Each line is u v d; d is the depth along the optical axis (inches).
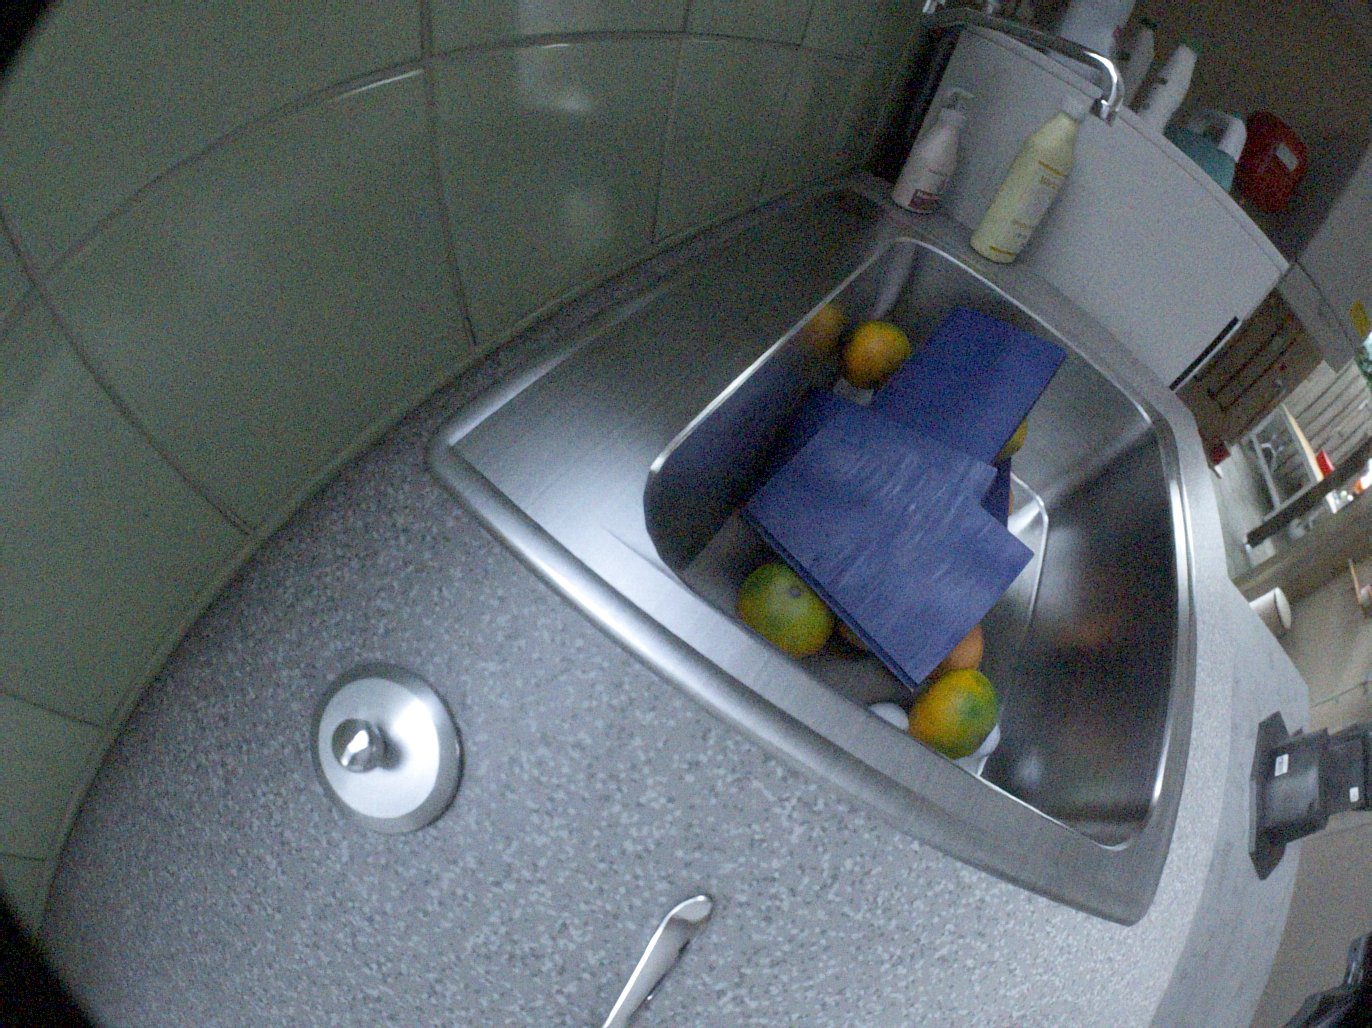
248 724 4.49
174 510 4.03
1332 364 21.25
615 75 6.79
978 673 12.15
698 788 5.88
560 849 5.03
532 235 8.29
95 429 2.28
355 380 6.63
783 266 13.16
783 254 13.59
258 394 4.89
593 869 4.96
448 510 7.38
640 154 9.11
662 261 12.31
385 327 6.61
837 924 4.90
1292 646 41.29
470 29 3.99
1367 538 26.28
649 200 10.60
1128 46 13.22
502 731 5.77
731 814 5.74
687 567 15.69
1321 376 72.47
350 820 4.37
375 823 4.33
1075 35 10.78
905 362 16.53
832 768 6.18
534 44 5.06
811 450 14.51
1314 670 32.59
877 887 5.28
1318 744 5.51
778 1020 3.85
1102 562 14.32
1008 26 7.66
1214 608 9.84
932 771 6.36
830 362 18.71
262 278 4.01
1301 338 28.87
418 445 7.90
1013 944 4.57
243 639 5.16
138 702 3.57
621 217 10.21
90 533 2.47
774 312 11.73
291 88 2.63
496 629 6.54
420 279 6.67
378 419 7.70
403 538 6.92
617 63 6.58
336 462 7.13
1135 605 11.26
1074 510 18.38
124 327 2.28
